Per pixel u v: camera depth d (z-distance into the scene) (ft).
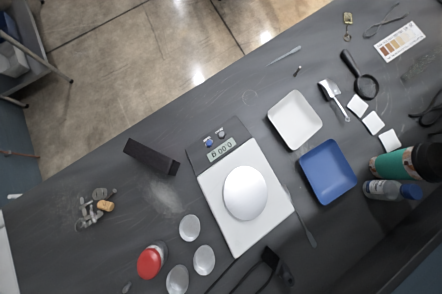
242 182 1.192
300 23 1.807
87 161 1.469
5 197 3.423
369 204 1.409
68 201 1.396
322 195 1.404
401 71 1.688
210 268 1.274
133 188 1.423
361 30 1.793
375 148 1.514
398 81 1.663
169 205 1.395
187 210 1.388
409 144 1.525
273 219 1.189
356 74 1.647
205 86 1.635
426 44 1.761
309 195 1.421
